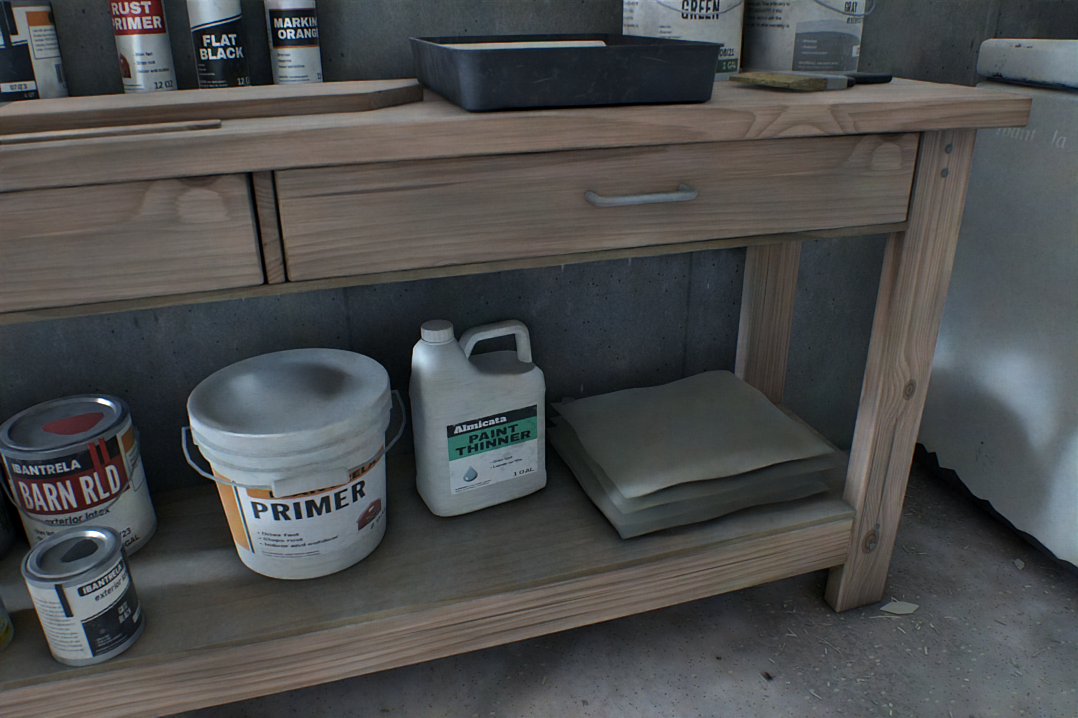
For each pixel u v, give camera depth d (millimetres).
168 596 1024
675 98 823
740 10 1078
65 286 733
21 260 713
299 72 1044
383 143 743
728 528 1151
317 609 1003
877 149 937
